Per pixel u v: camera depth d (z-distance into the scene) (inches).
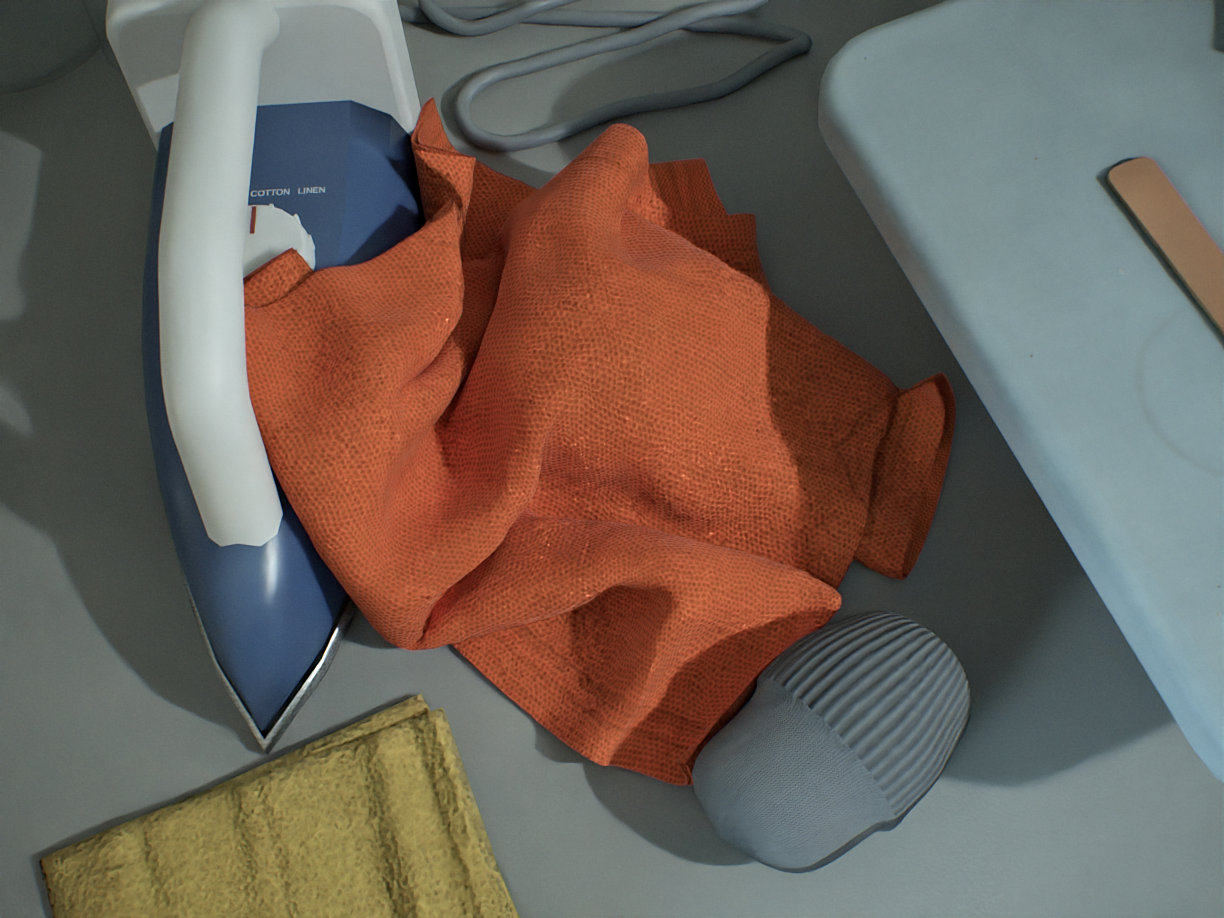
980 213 24.03
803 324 26.38
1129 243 23.66
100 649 25.99
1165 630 21.17
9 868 24.56
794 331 26.31
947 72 25.17
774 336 26.17
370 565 24.14
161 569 26.53
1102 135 24.50
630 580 24.38
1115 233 23.75
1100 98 24.79
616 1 31.07
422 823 24.20
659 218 27.69
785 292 28.09
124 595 26.37
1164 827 23.83
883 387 26.60
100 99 30.78
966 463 26.51
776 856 22.58
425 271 25.43
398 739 24.77
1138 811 23.95
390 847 24.08
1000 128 24.66
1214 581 21.38
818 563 25.59
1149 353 22.87
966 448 26.63
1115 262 23.54
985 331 23.19
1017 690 24.84
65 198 29.84
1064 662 24.98
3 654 26.05
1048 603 25.40
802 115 29.68
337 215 26.29
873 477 26.32
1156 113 24.61
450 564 24.64
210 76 23.53
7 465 27.52
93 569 26.60
